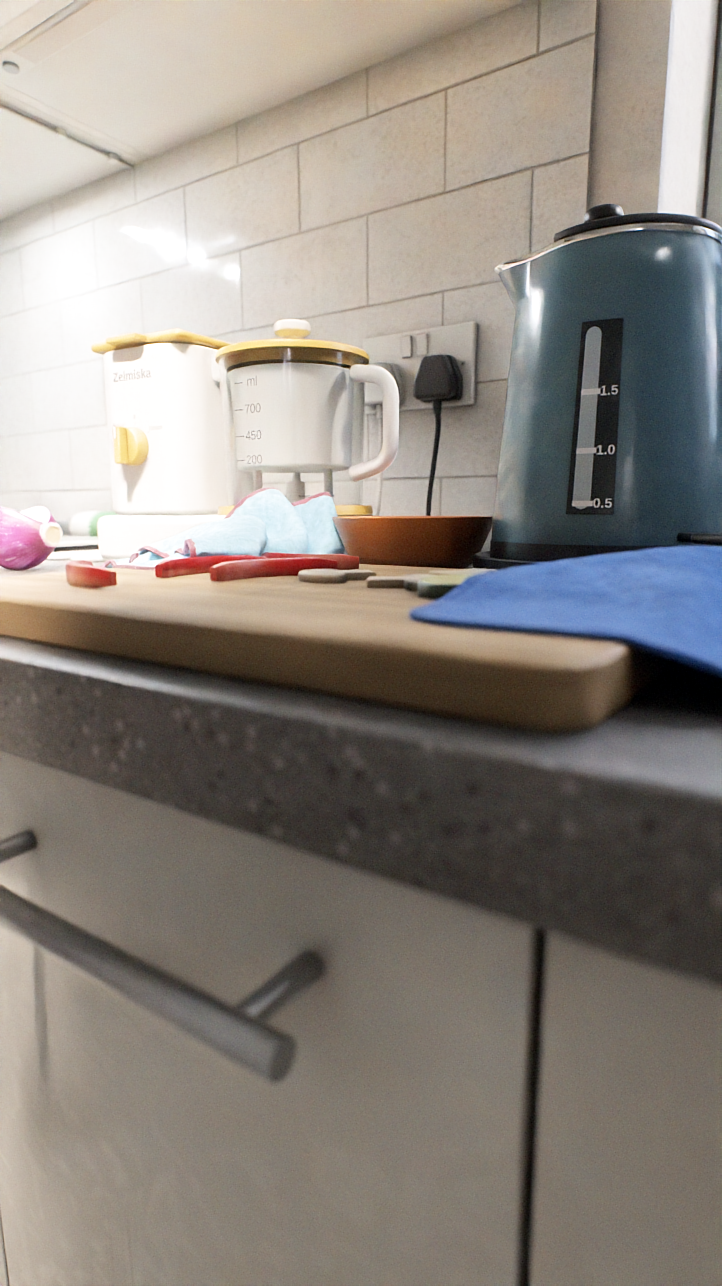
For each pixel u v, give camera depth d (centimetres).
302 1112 24.9
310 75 81.6
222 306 97.3
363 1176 23.7
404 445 85.2
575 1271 19.6
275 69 80.5
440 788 17.2
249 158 91.0
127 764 24.0
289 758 19.8
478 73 73.5
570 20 68.0
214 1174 28.5
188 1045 28.0
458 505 82.5
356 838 18.9
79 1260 36.3
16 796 32.4
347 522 53.3
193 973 27.1
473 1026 20.2
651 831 14.5
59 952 23.8
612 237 41.0
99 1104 32.7
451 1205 21.7
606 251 41.2
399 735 17.7
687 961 14.5
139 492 69.8
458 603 26.2
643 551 30.2
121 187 104.4
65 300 115.3
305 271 89.0
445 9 71.0
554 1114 19.2
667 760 15.7
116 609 26.9
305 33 74.4
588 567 29.5
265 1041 19.1
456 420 81.0
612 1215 18.7
